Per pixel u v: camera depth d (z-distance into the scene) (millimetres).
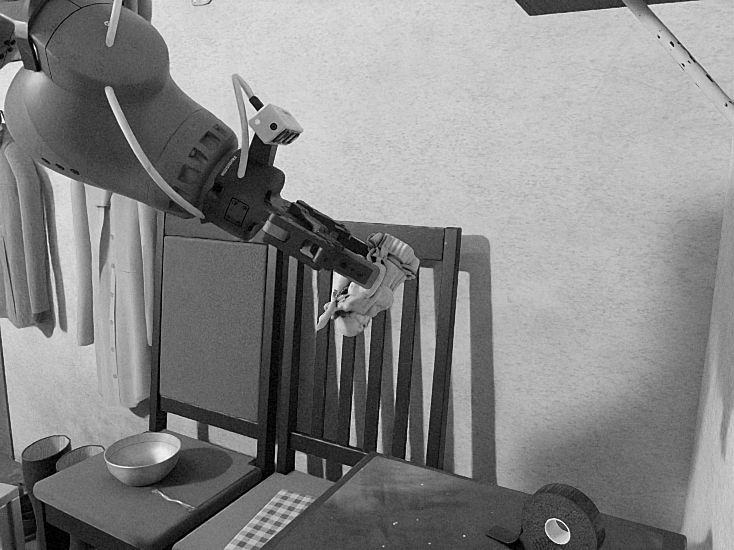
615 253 1118
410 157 1295
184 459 1486
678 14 1007
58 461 1598
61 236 1956
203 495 1323
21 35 430
